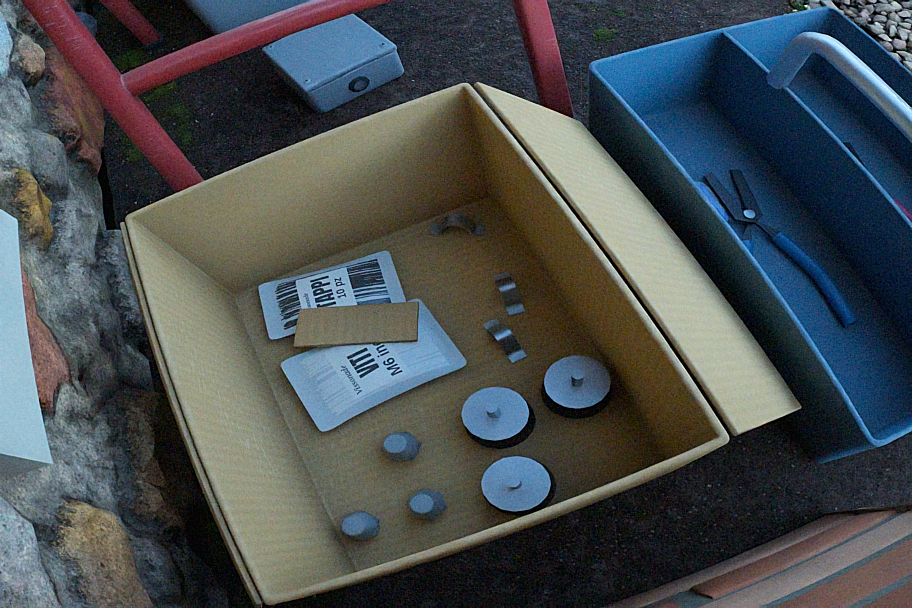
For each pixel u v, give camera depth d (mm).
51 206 525
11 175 467
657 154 461
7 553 266
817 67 564
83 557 329
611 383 489
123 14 669
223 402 415
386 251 556
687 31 633
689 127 574
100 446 434
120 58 763
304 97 639
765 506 438
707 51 512
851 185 440
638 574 435
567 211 372
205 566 467
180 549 451
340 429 508
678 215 485
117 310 549
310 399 511
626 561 440
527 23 490
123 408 468
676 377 330
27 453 309
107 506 403
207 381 409
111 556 349
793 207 525
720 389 328
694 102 582
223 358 461
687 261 431
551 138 432
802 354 390
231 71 712
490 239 554
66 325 476
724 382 337
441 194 541
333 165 456
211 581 463
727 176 547
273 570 334
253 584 317
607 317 409
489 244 553
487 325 522
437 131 460
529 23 489
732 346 380
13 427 309
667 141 571
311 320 527
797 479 441
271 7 705
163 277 430
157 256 439
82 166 625
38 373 382
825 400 383
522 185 431
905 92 463
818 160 466
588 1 673
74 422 420
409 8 707
